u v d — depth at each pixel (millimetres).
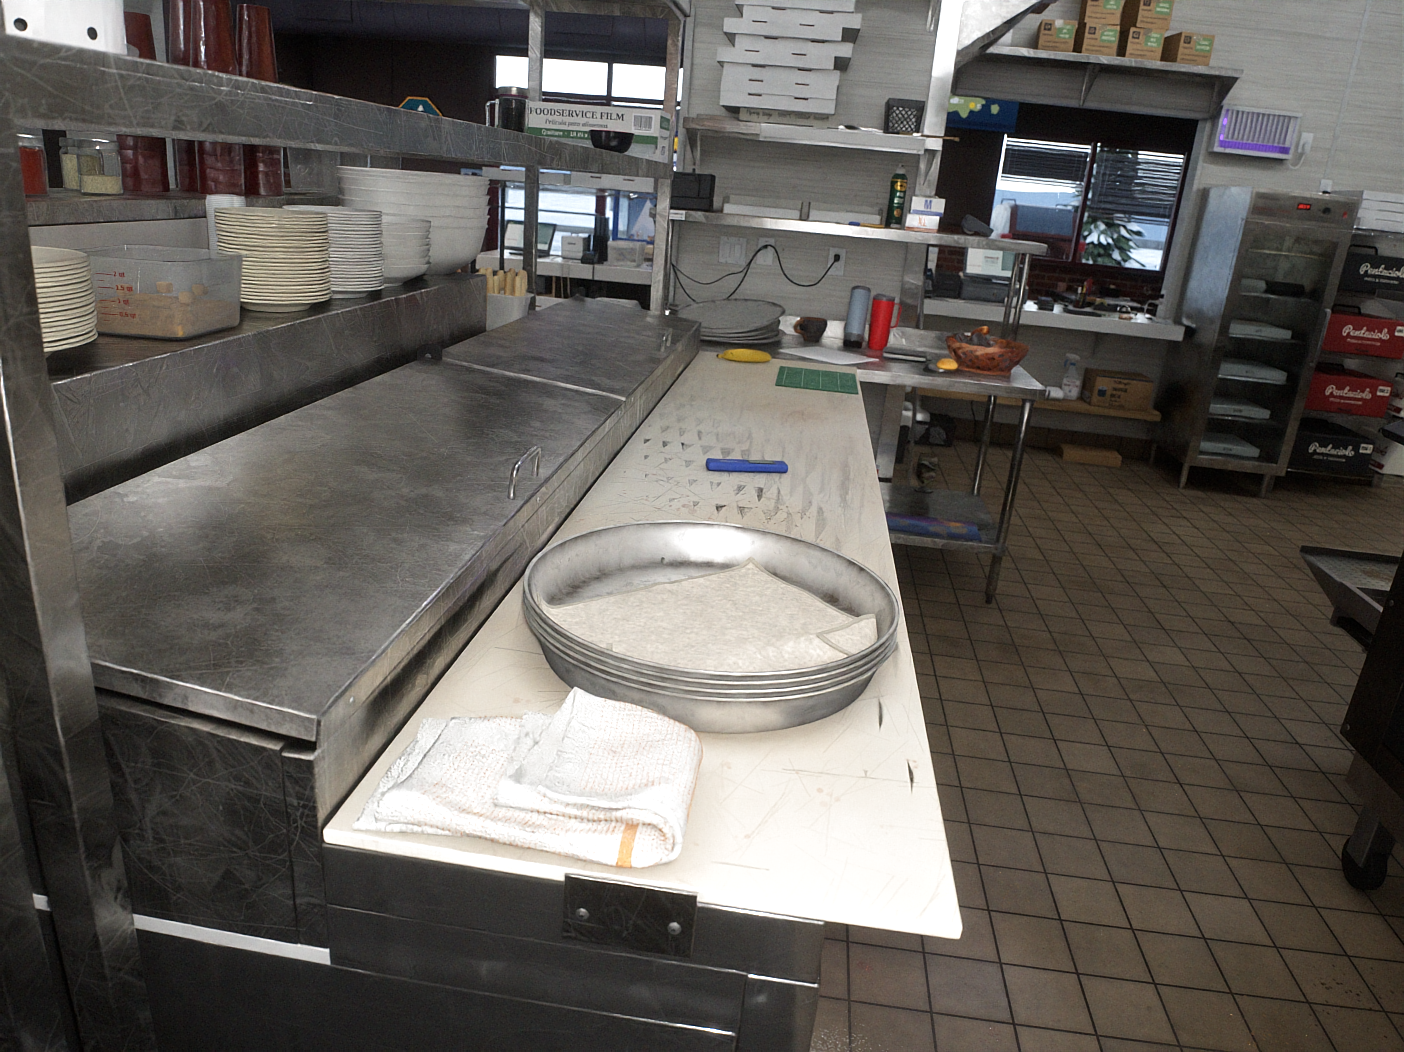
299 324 1414
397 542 1016
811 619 1089
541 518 1288
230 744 706
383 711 824
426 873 724
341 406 1427
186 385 1165
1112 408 5902
